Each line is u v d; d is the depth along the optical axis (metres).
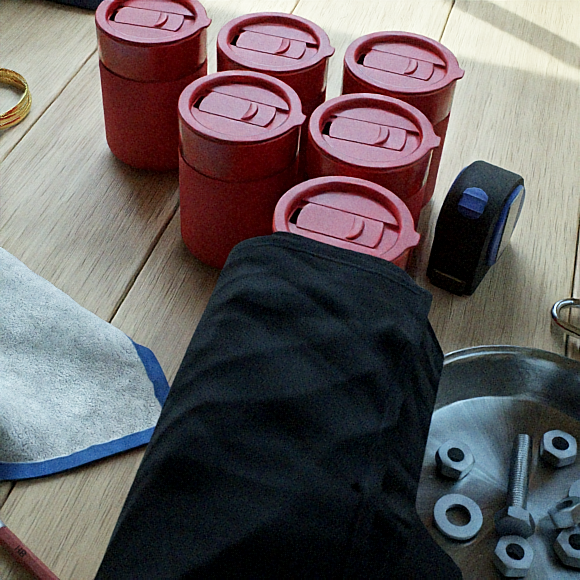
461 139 0.710
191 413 0.383
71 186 0.646
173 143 0.641
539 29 0.833
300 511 0.349
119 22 0.607
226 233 0.565
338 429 0.379
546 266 0.616
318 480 0.359
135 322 0.561
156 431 0.398
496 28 0.830
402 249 0.464
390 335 0.411
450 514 0.466
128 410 0.512
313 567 0.341
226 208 0.552
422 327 0.428
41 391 0.517
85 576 0.445
